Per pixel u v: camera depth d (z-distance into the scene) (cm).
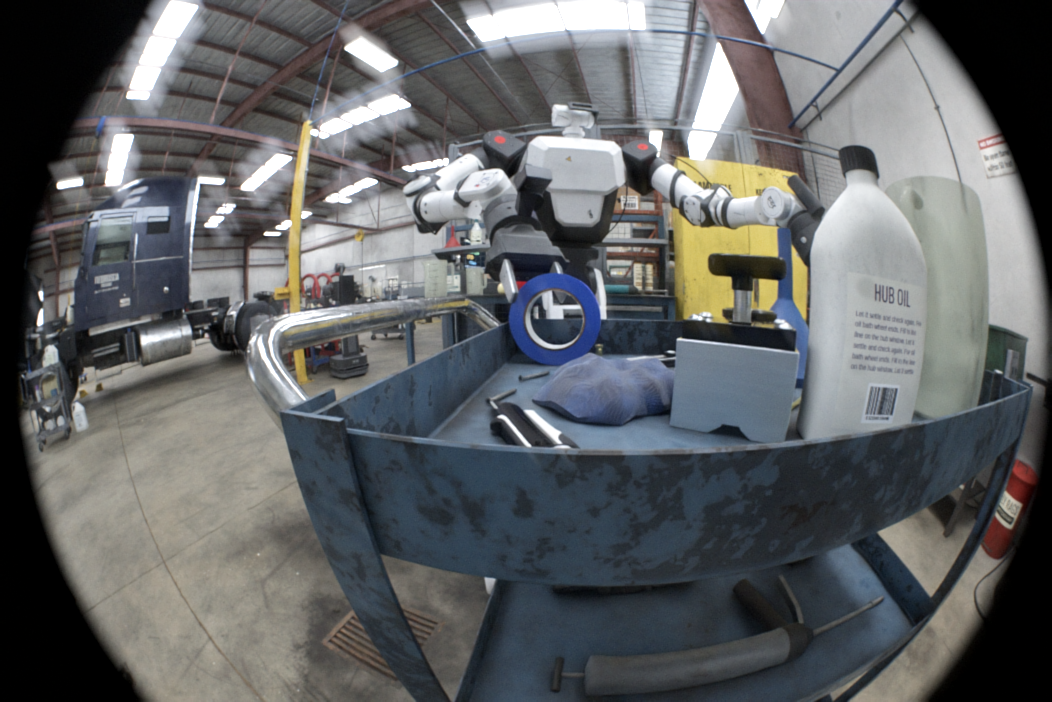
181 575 54.3
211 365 457.5
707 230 184.4
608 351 53.5
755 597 33.5
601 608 41.0
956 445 6.7
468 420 27.2
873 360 14.0
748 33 241.0
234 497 117.4
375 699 45.9
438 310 40.0
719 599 38.1
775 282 177.0
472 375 33.6
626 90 798.6
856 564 32.4
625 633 35.6
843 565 34.0
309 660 51.1
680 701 22.2
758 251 176.7
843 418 15.6
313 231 2197.6
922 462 7.5
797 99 232.4
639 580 10.3
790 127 268.4
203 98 394.9
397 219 1961.3
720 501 9.3
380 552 11.8
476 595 91.7
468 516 10.6
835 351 15.9
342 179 1511.5
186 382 327.8
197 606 46.6
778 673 20.6
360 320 24.5
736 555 9.6
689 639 32.1
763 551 9.4
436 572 101.0
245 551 85.3
